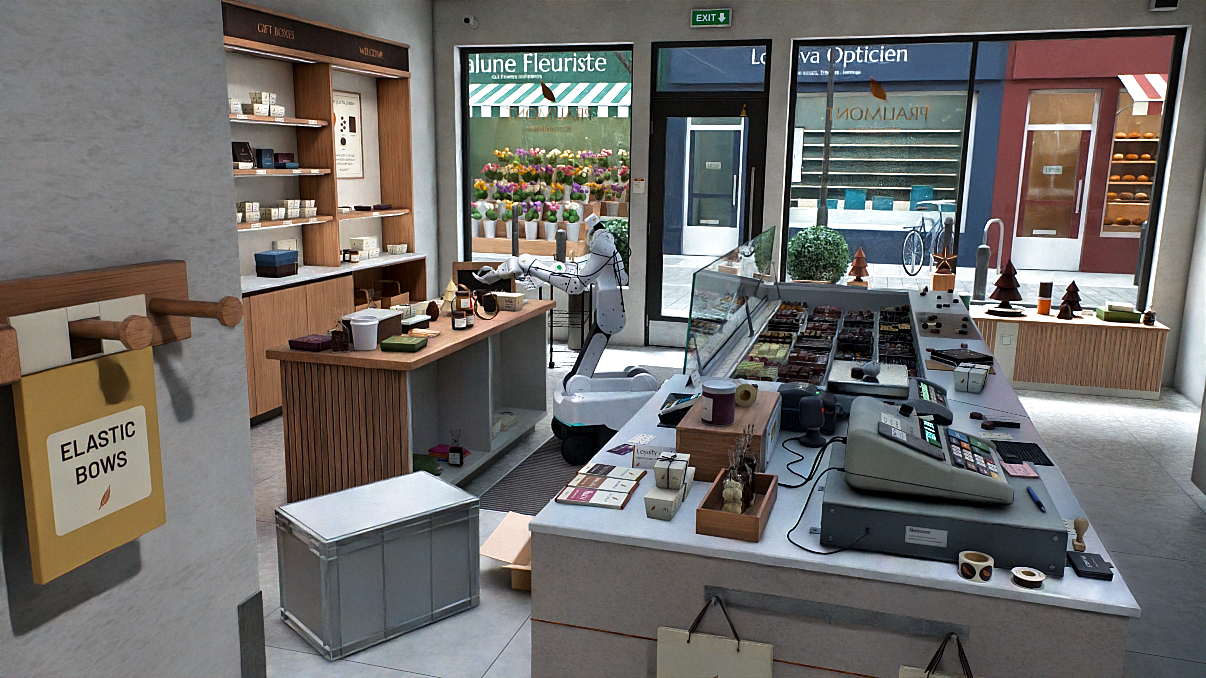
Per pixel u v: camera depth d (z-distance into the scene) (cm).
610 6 763.2
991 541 173.5
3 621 58.8
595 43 776.7
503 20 791.8
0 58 55.9
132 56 65.3
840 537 181.7
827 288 560.6
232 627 80.1
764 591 181.2
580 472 221.6
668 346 806.0
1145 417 609.0
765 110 745.5
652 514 195.7
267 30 553.6
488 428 472.7
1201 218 661.5
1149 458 524.2
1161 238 679.2
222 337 76.1
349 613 302.8
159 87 67.8
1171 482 485.4
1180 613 344.5
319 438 401.3
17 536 59.3
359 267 646.6
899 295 549.2
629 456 237.0
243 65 576.2
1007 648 169.6
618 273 520.0
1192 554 396.6
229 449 77.9
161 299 66.1
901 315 510.6
